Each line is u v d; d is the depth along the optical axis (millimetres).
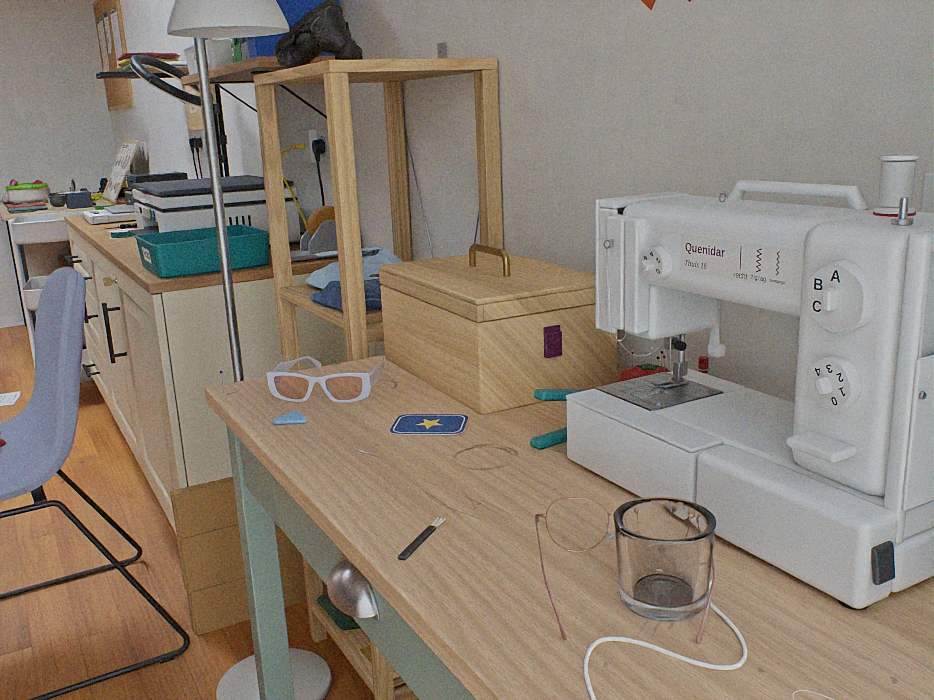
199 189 2132
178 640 1959
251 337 1966
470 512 825
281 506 1082
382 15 1789
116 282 2315
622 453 838
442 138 1652
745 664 585
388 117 1761
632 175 1195
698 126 1073
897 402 607
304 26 1507
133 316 2160
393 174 1785
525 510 824
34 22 4958
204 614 1976
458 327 1107
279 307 1734
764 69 972
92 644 1958
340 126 1324
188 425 1938
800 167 951
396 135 1766
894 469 618
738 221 726
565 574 708
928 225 613
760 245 703
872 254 605
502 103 1450
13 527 2558
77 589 2196
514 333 1084
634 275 832
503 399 1098
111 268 2376
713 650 601
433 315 1171
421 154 1739
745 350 1067
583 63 1247
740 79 1004
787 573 694
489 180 1470
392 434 1037
